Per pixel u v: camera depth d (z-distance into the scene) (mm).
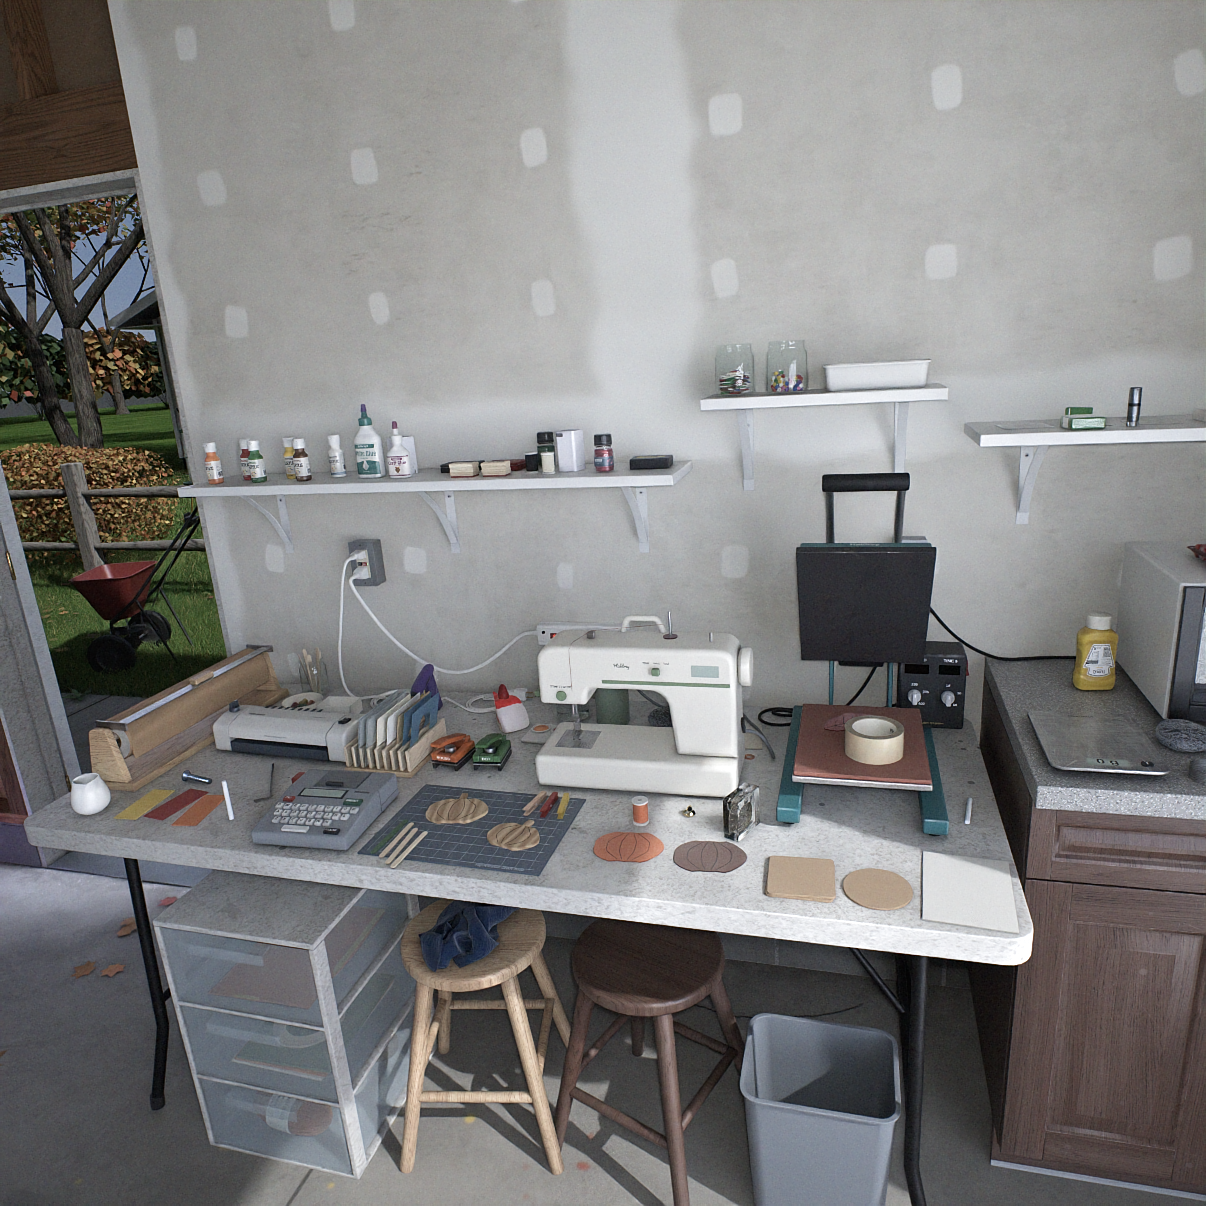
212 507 2272
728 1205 1590
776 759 1723
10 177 2152
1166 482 1653
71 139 2076
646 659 1565
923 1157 1657
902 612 1538
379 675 2282
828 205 1675
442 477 1881
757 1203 1558
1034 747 1424
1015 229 1601
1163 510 1669
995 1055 1611
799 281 1729
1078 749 1369
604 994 1522
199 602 6020
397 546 2155
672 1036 1524
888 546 1455
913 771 1445
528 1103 1842
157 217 2073
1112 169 1533
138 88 1991
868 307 1708
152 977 1815
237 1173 1718
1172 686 1424
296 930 1576
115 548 6311
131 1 1935
